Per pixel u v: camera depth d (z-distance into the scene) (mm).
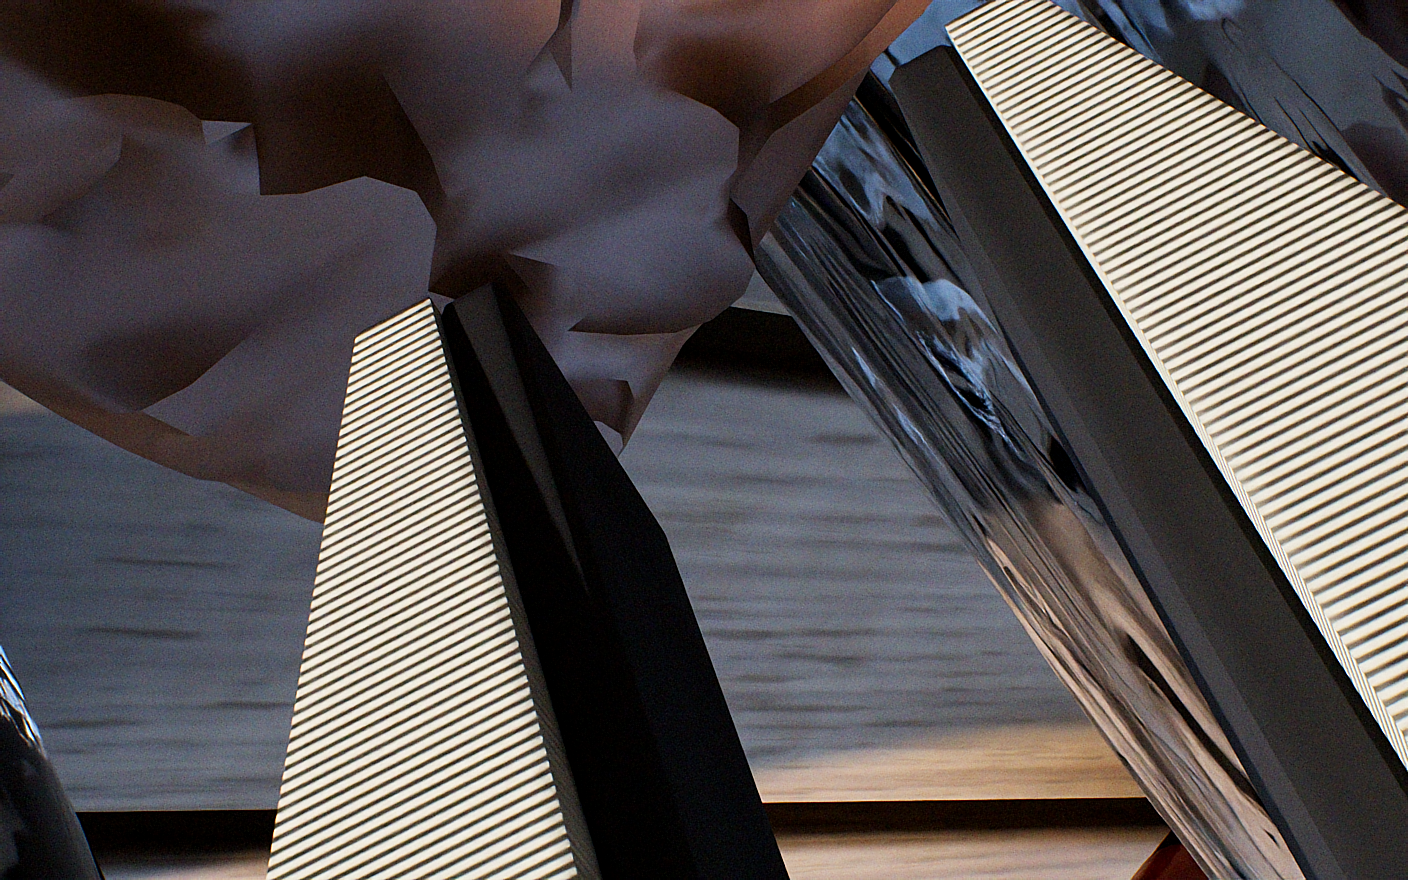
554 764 55
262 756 256
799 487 265
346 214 111
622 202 120
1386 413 51
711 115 118
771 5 117
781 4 117
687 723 62
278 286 114
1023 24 65
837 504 270
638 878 53
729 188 122
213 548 230
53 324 112
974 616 300
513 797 54
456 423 64
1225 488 53
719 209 123
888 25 122
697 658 69
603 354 128
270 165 108
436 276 118
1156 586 60
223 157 106
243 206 109
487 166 115
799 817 324
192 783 254
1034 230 61
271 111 107
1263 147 58
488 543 60
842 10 119
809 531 272
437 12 108
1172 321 55
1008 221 61
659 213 122
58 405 115
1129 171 59
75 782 246
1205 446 54
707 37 116
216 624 238
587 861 53
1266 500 51
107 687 238
